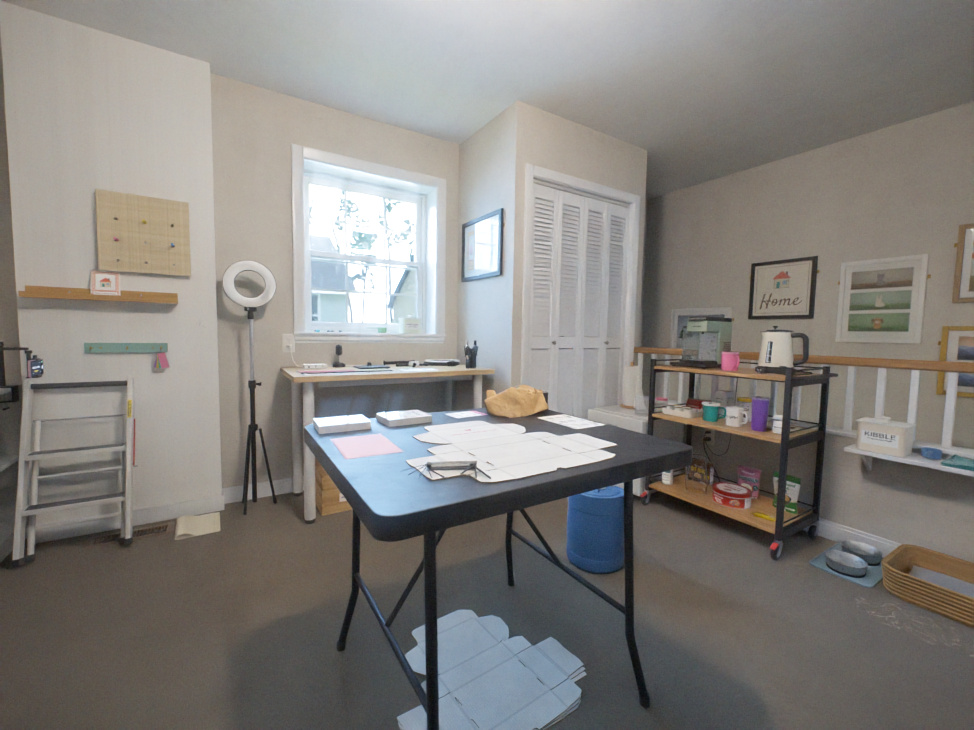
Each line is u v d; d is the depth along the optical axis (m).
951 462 1.731
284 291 2.594
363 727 1.105
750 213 3.509
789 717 1.157
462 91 2.457
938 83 2.296
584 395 3.060
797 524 2.054
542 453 1.047
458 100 2.553
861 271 2.901
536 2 1.785
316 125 2.627
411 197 3.219
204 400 2.329
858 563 1.908
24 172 1.904
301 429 2.611
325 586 1.708
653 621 1.535
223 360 2.448
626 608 1.174
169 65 2.150
